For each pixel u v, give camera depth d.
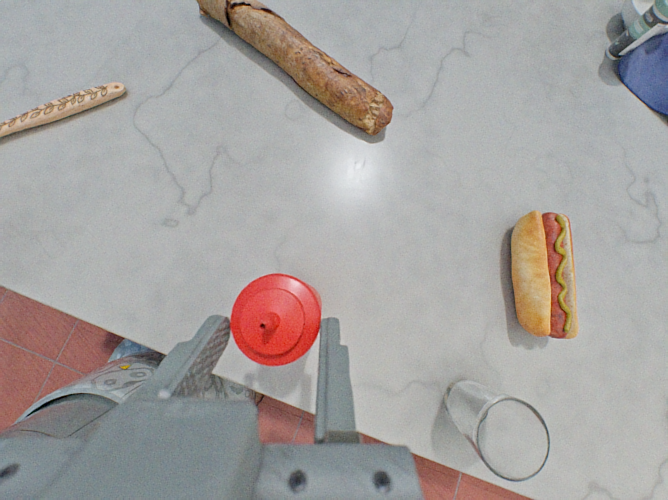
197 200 0.323
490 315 0.312
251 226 0.320
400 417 0.288
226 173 0.331
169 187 0.324
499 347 0.306
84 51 0.354
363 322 0.305
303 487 0.059
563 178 0.349
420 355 0.301
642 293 0.325
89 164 0.325
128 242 0.310
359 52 0.371
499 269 0.323
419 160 0.345
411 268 0.318
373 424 0.286
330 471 0.062
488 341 0.307
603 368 0.306
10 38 0.353
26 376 0.957
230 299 0.303
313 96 0.345
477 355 0.303
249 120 0.345
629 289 0.325
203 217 0.319
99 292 0.298
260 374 0.290
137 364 0.584
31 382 0.954
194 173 0.329
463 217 0.333
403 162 0.343
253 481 0.054
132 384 0.519
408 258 0.321
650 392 0.304
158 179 0.326
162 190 0.323
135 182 0.324
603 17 0.403
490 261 0.324
